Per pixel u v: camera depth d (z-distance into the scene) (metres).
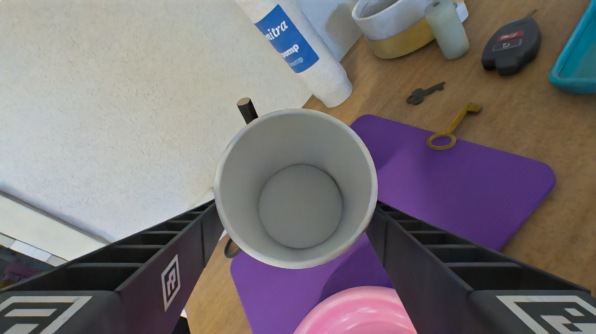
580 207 0.174
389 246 0.121
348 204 0.192
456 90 0.293
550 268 0.167
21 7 0.327
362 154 0.148
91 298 0.064
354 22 0.524
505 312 0.060
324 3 0.489
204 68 0.429
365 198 0.150
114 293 0.067
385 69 0.399
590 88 0.200
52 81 0.355
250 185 0.194
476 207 0.209
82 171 0.392
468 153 0.238
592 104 0.204
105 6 0.360
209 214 0.134
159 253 0.087
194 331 0.332
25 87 0.345
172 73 0.412
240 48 0.446
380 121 0.334
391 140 0.304
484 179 0.217
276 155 0.198
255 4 0.335
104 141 0.395
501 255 0.086
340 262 0.255
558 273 0.163
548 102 0.225
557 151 0.201
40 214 0.374
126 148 0.409
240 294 0.313
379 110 0.354
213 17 0.418
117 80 0.385
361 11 0.422
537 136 0.215
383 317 0.193
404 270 0.105
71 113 0.371
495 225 0.194
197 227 0.120
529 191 0.193
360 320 0.201
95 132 0.388
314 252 0.164
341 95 0.414
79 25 0.353
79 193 0.397
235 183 0.168
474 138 0.248
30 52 0.340
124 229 0.435
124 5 0.368
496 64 0.262
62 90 0.362
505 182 0.206
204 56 0.425
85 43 0.360
